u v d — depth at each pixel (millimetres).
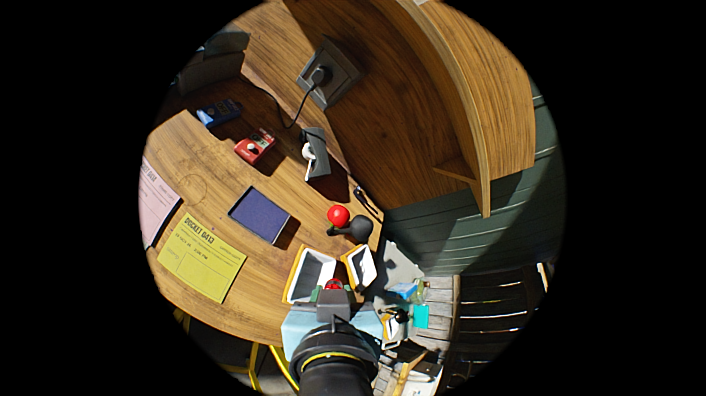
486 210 242
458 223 549
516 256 567
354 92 285
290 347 71
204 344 275
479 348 451
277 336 172
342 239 380
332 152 453
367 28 160
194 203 146
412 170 406
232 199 202
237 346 439
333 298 107
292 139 341
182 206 128
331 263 281
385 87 256
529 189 274
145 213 65
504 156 245
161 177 98
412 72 211
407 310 645
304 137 339
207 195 167
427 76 206
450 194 451
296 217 296
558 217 230
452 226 579
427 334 875
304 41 200
